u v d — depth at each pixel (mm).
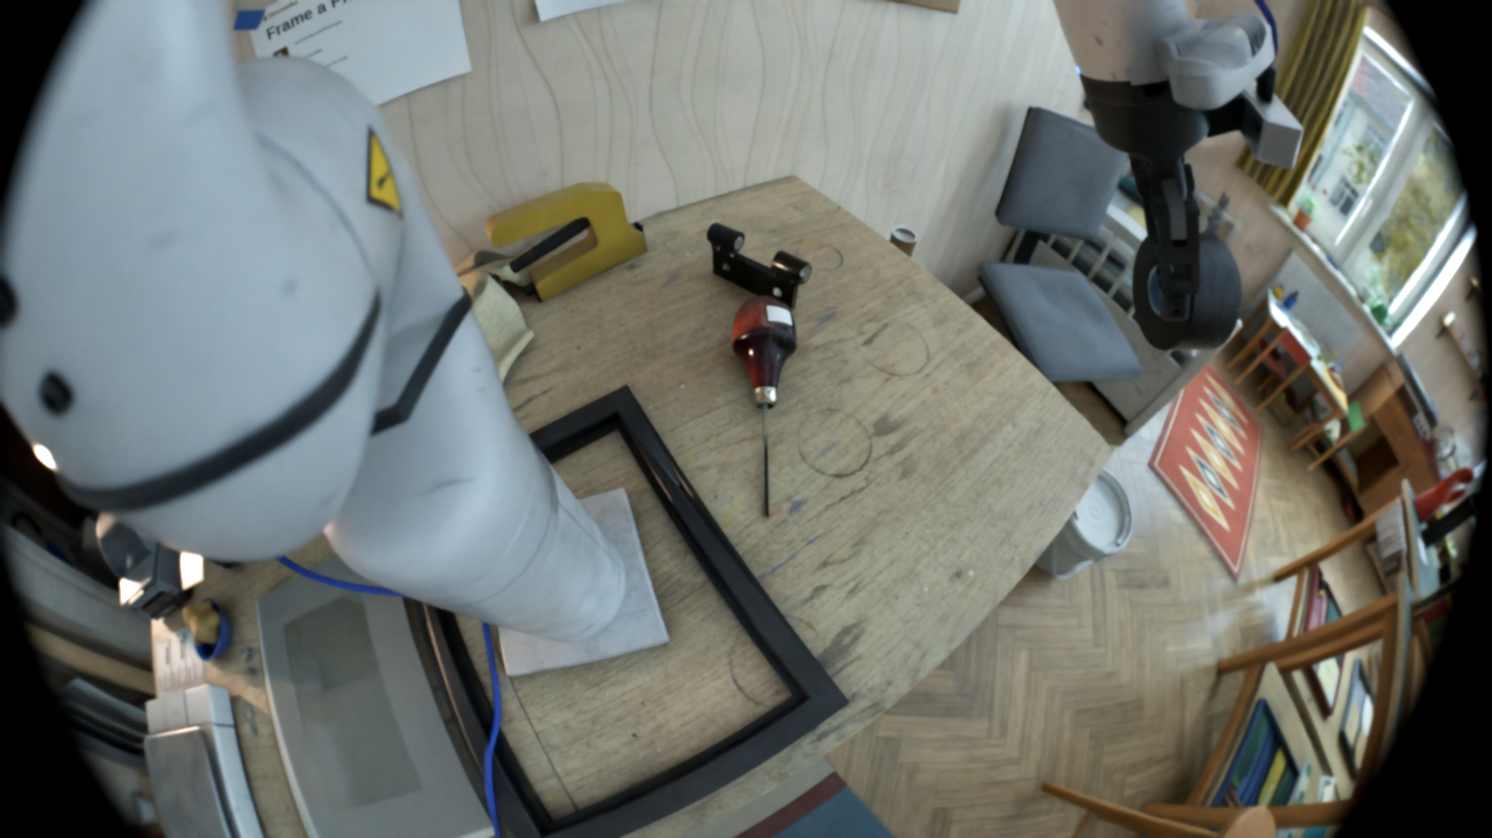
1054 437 380
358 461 64
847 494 349
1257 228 1316
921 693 817
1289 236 1111
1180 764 508
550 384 411
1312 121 640
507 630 257
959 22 574
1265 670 464
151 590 150
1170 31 88
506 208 461
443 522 111
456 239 446
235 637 203
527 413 390
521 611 166
